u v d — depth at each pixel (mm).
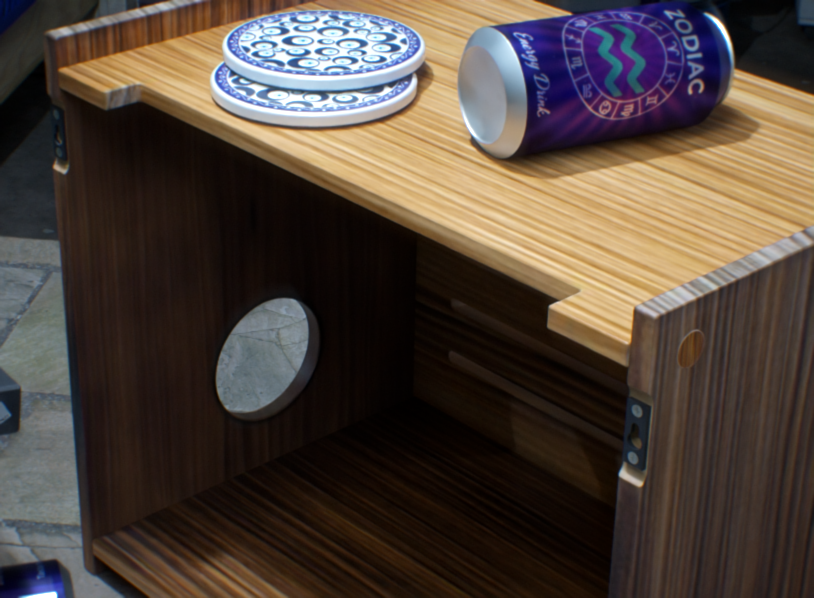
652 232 777
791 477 789
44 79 4109
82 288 998
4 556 1099
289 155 847
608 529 1087
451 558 1059
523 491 1121
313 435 1167
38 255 1452
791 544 811
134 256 1015
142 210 1007
